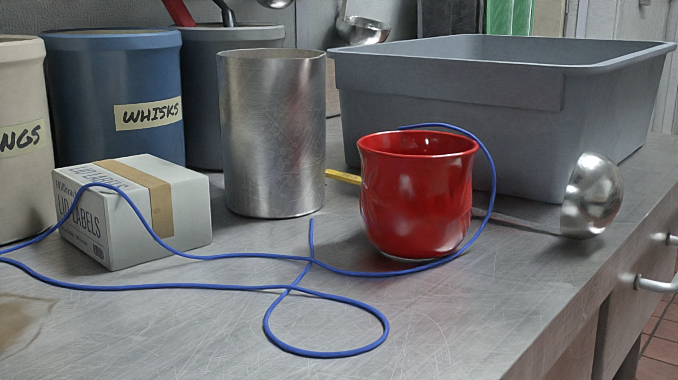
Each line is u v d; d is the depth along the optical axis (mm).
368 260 534
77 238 553
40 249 557
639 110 838
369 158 515
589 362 602
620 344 708
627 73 735
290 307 454
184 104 788
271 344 407
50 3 760
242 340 411
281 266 522
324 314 445
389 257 540
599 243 569
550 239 579
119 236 508
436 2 1337
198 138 788
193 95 774
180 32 696
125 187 517
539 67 624
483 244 567
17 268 518
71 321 435
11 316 442
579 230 549
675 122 3582
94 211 512
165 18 892
